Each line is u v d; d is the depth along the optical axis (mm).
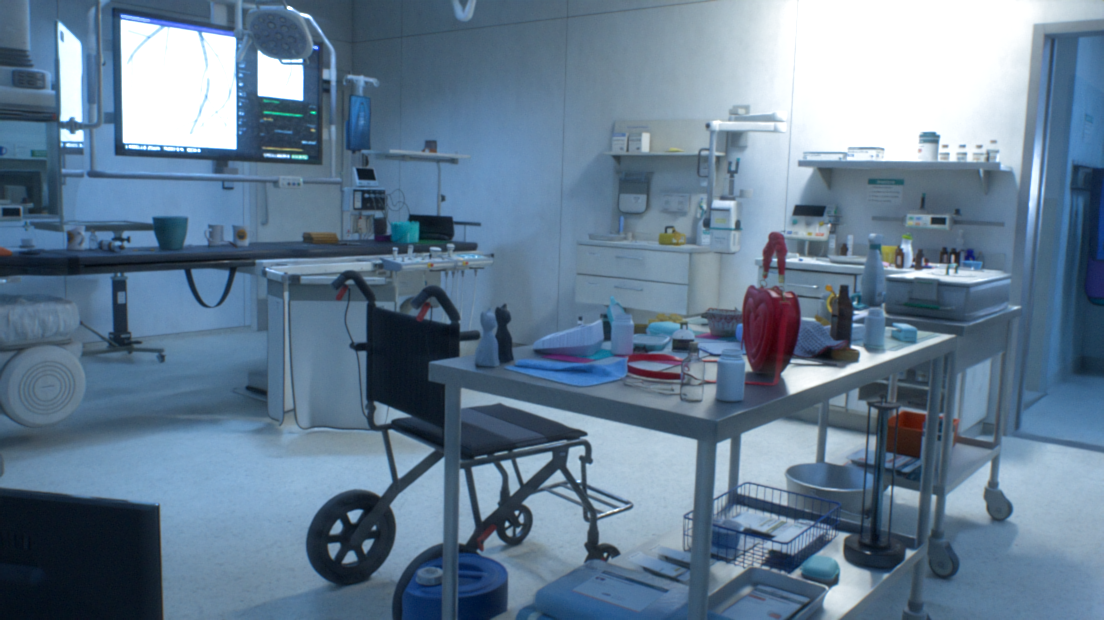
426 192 7695
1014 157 4849
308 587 2853
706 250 5825
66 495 1847
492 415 2933
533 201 6969
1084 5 4585
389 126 7921
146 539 1812
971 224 4966
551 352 1963
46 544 1851
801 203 5624
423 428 2758
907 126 5188
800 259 5101
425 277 5999
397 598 2378
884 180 5290
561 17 6669
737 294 5948
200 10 7011
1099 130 6786
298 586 2857
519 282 7121
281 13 4311
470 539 2545
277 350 4666
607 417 1571
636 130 6319
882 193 5303
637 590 1898
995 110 4889
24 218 6183
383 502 2911
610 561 2382
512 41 6977
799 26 5542
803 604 2136
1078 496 3975
